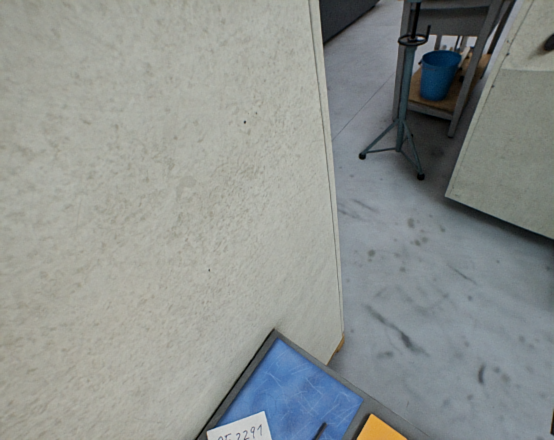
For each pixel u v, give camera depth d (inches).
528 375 39.60
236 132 8.50
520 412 37.33
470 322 46.00
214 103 7.31
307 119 11.44
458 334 45.39
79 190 5.33
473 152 44.83
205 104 7.08
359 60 111.97
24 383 5.92
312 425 13.94
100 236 6.12
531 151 38.53
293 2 7.90
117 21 4.70
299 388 15.14
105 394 8.06
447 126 76.47
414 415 40.21
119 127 5.49
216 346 12.84
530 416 36.86
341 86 100.40
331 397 14.56
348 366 46.55
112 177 5.82
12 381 5.71
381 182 68.31
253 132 9.14
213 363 13.22
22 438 6.44
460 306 47.94
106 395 8.11
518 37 31.54
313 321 25.23
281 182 11.87
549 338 41.75
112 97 5.13
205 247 9.57
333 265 23.23
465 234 55.77
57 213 5.15
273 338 17.13
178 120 6.63
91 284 6.37
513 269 49.40
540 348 41.25
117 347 7.81
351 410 13.99
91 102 4.87
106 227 6.17
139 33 5.04
